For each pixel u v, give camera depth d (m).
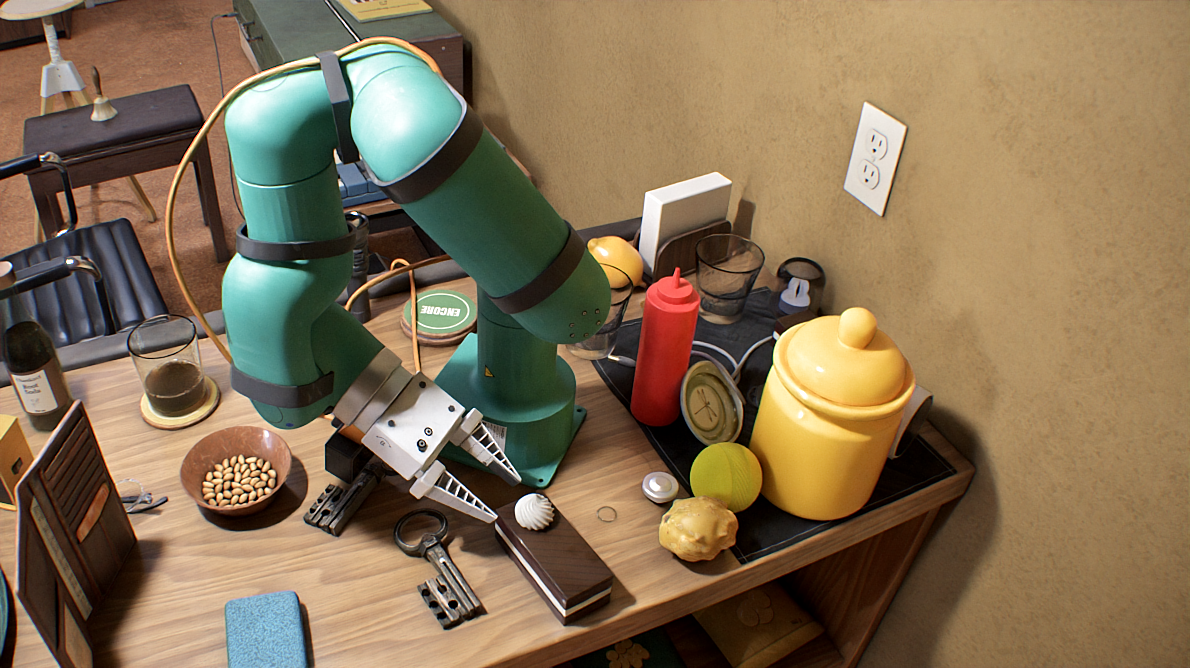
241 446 0.926
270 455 0.920
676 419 0.991
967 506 0.960
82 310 1.926
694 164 1.346
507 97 1.984
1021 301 0.830
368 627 0.779
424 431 0.790
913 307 0.981
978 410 0.917
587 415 0.997
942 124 0.873
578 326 0.722
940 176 0.895
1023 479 0.872
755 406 0.995
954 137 0.863
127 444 0.948
